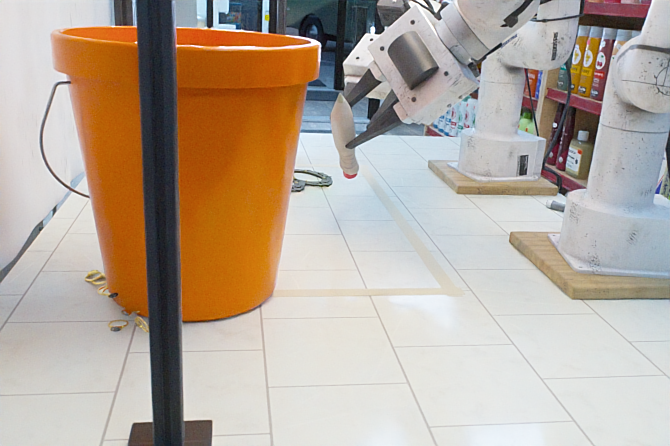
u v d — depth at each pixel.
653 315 0.743
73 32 0.669
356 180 1.216
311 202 1.073
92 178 0.634
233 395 0.552
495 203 1.126
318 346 0.637
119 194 0.613
